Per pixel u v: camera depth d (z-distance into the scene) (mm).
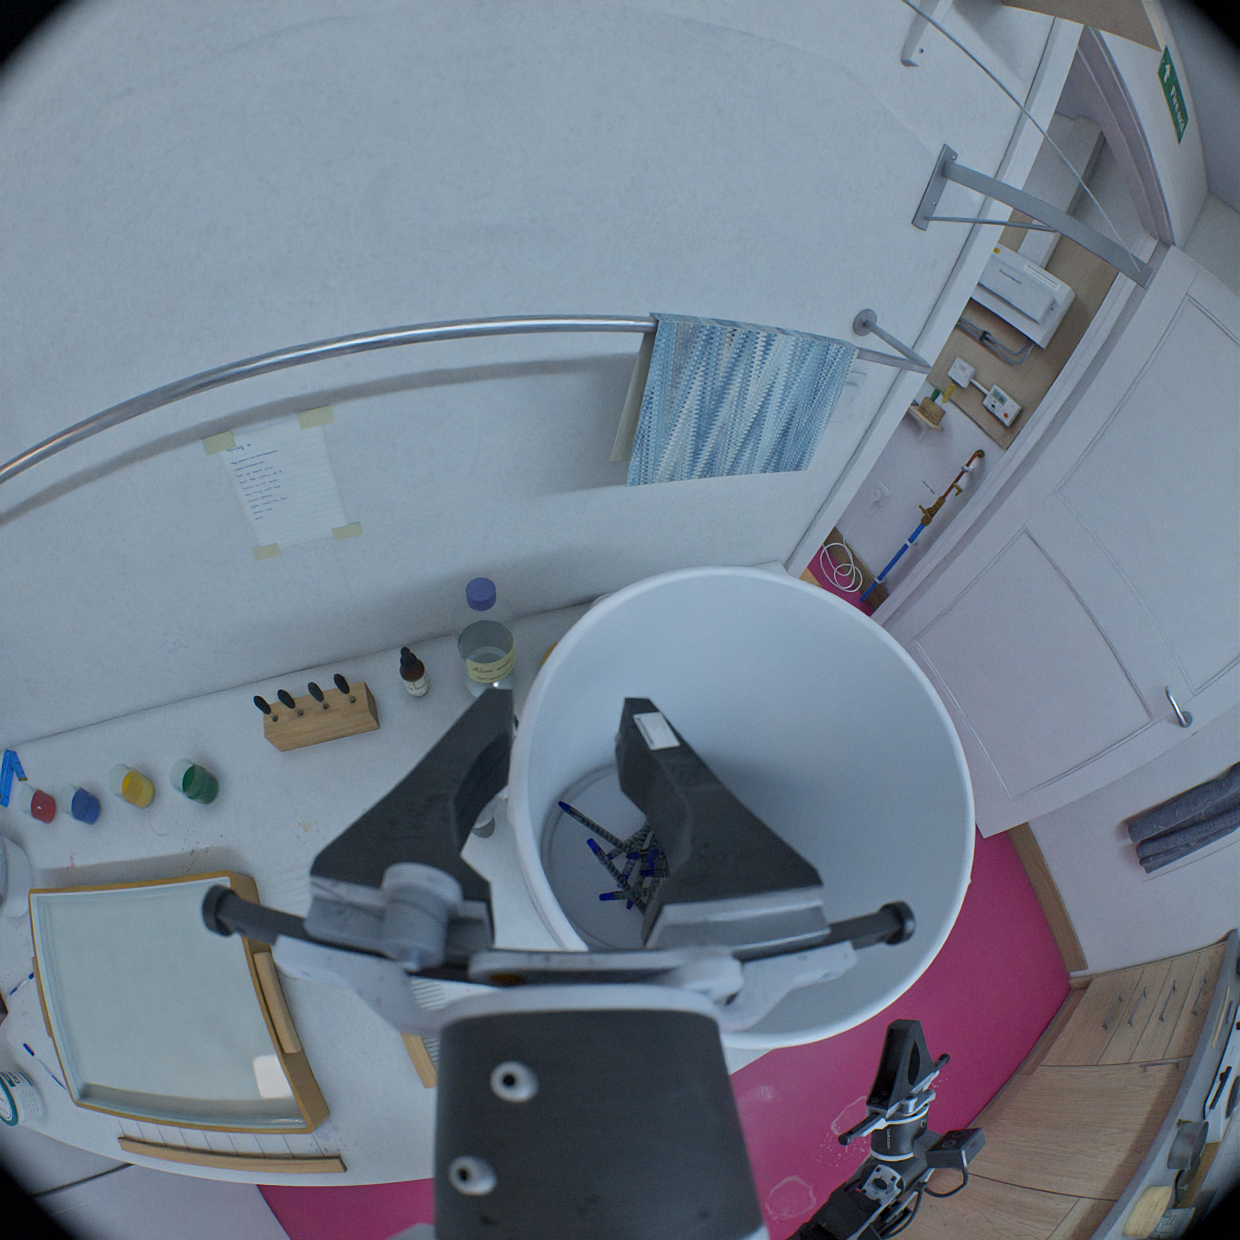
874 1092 240
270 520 387
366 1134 255
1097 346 786
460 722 135
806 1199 615
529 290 332
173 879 324
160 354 209
